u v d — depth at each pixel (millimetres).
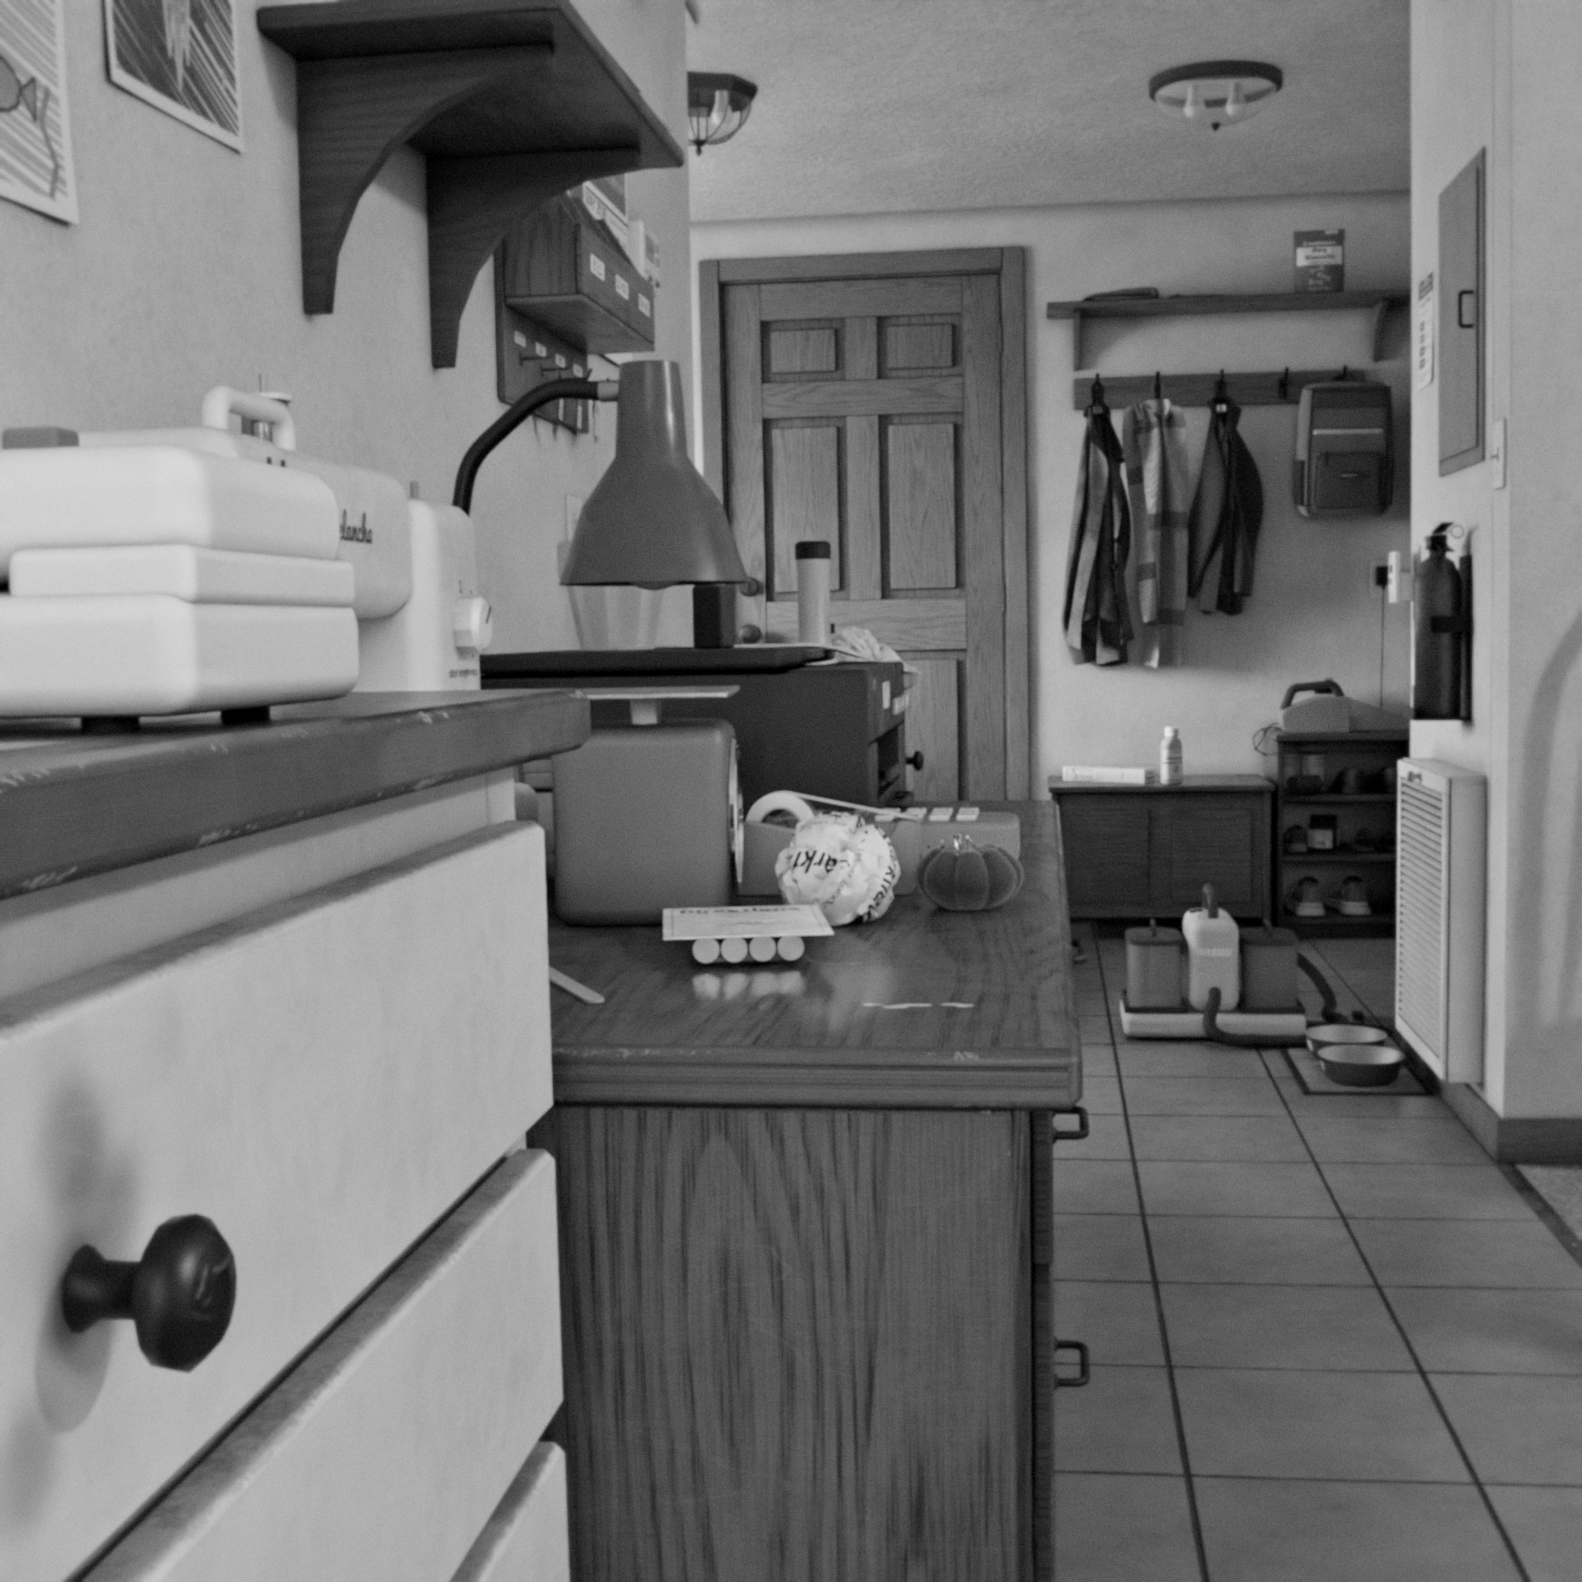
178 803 402
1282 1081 3784
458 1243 641
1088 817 5493
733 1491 851
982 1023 865
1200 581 5686
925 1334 834
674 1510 856
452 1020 626
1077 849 5505
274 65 1521
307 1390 513
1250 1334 2433
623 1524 860
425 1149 598
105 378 1243
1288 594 5755
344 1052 529
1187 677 5815
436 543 1160
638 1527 859
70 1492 376
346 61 1557
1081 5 4010
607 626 1639
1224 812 5441
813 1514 847
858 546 5917
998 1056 812
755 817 1312
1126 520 5690
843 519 5931
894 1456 840
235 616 466
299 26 1482
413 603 1152
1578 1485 1981
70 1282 376
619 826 1162
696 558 1289
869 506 5902
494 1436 668
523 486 2256
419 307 1880
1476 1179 3086
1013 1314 830
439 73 1548
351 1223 533
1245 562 5637
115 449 449
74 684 441
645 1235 847
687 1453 853
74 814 358
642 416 1309
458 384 2005
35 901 405
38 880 350
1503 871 3164
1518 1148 3169
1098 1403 2227
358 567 1051
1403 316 5642
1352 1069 3684
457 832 700
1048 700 5876
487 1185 705
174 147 1343
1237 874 5451
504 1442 680
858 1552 846
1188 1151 3295
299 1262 495
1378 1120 3469
